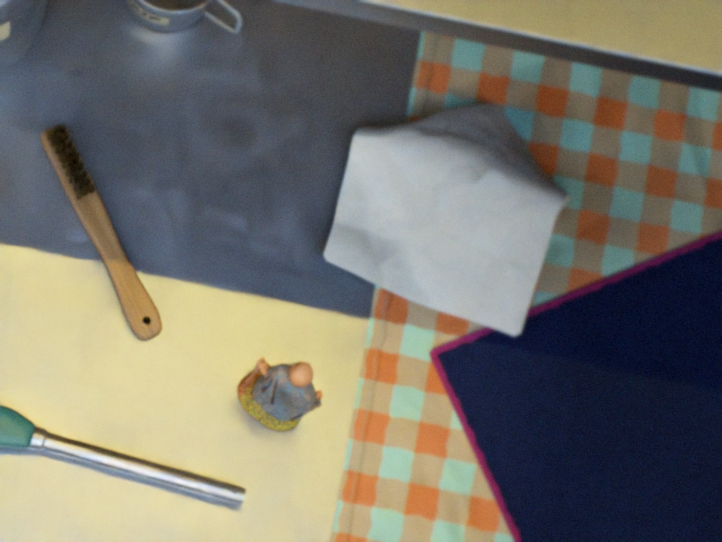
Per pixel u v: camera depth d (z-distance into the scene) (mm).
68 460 1120
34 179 1151
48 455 1121
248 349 1136
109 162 1154
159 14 1131
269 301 1142
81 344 1133
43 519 1114
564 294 1148
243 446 1125
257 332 1138
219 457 1124
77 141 1156
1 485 1116
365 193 1151
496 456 1127
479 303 1130
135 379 1131
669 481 1128
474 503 1123
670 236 1157
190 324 1138
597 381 1138
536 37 787
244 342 1137
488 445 1128
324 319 1141
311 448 1127
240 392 1125
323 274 1146
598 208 1159
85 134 1157
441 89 1169
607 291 1148
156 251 1145
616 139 1167
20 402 1126
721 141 1169
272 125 1162
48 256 1142
